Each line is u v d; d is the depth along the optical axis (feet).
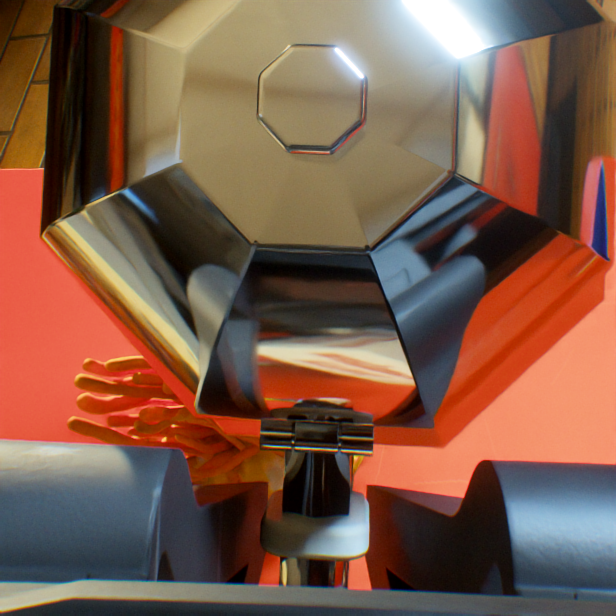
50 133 0.405
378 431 0.706
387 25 0.343
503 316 0.373
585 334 1.151
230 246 0.345
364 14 0.344
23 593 0.191
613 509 0.318
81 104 0.379
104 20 0.372
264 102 0.309
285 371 0.370
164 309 0.371
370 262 0.340
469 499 0.357
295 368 0.368
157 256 0.361
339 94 0.308
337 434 0.443
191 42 0.348
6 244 1.643
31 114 6.355
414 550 0.435
